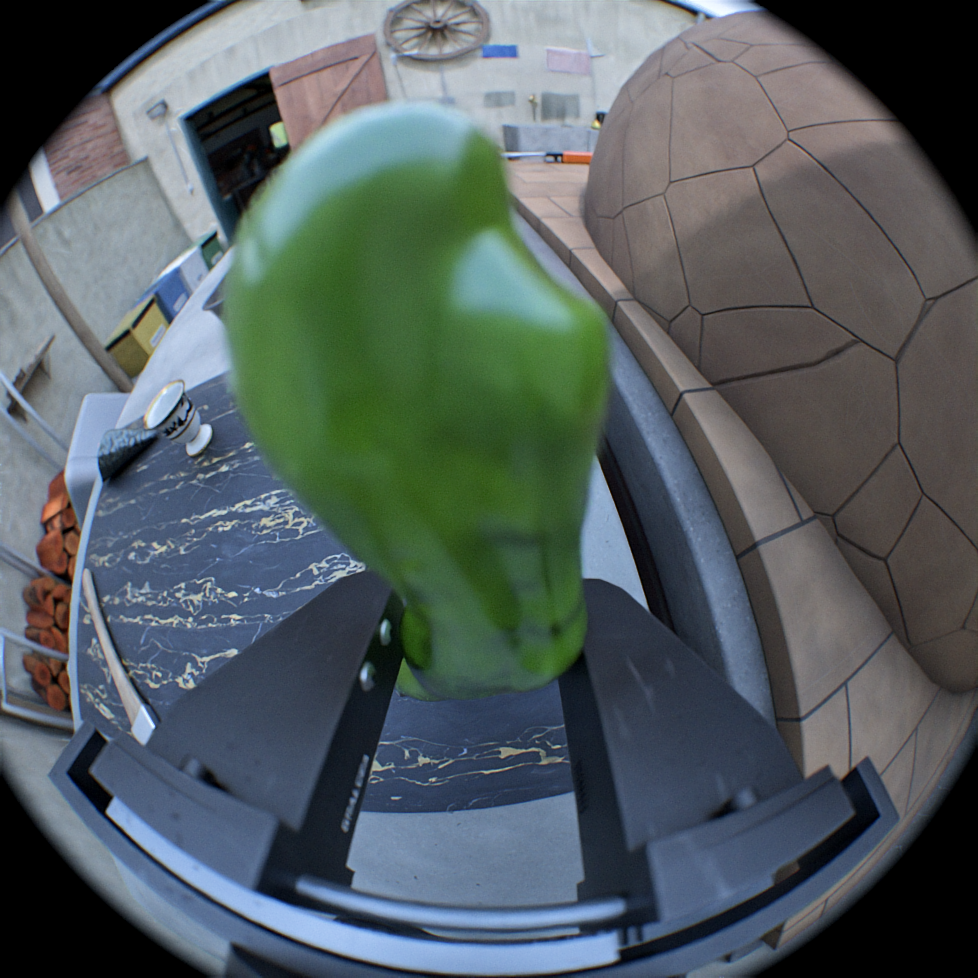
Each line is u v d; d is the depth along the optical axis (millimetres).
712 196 150
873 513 124
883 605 125
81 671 168
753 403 199
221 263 617
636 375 280
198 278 1937
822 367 132
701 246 182
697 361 236
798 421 165
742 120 87
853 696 108
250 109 3820
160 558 232
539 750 159
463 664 59
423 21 787
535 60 1279
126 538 246
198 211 1818
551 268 374
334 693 53
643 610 78
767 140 82
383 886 113
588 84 1486
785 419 175
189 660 188
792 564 162
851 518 143
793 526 173
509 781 151
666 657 62
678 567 230
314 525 235
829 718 108
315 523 236
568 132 1697
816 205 83
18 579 524
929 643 78
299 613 73
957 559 56
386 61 1159
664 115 146
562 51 1053
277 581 217
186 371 371
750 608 182
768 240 128
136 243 1356
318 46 805
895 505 105
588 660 63
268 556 226
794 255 117
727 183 132
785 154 78
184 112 782
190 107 773
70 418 1055
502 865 123
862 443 121
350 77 1175
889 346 82
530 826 136
